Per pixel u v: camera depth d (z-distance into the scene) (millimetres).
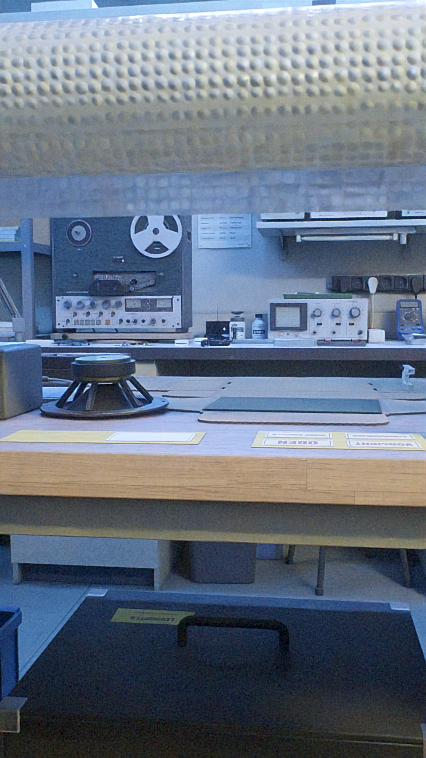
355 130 589
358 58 563
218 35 580
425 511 602
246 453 604
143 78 585
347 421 754
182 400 936
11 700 892
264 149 606
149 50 584
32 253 2792
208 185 691
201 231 2992
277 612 1151
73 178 707
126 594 1226
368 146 602
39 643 2087
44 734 870
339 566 2701
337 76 567
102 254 2643
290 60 569
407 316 2751
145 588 2496
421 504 582
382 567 2689
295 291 2971
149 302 2636
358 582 2542
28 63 602
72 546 2476
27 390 850
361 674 954
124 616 1137
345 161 612
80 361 833
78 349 2385
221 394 1000
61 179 708
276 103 581
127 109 596
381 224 2594
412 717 853
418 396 967
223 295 3010
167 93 586
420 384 1121
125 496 613
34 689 920
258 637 1063
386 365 2952
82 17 2981
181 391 1040
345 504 591
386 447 622
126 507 634
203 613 1148
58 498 641
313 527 615
